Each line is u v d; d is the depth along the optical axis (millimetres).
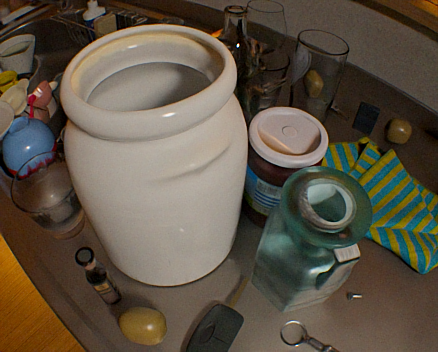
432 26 412
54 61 1034
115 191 243
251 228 420
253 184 369
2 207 422
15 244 384
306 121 354
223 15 730
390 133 504
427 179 477
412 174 483
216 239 326
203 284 371
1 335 1021
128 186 239
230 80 236
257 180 358
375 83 579
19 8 901
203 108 218
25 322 1078
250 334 333
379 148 516
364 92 610
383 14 486
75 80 255
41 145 552
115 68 296
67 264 378
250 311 351
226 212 305
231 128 265
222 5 724
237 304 356
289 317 345
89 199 263
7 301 1123
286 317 345
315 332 332
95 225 300
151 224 263
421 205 420
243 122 290
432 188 465
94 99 323
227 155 264
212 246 330
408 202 428
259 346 324
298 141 334
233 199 303
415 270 375
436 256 373
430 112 523
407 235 391
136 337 294
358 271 379
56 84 771
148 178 236
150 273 338
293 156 319
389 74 554
